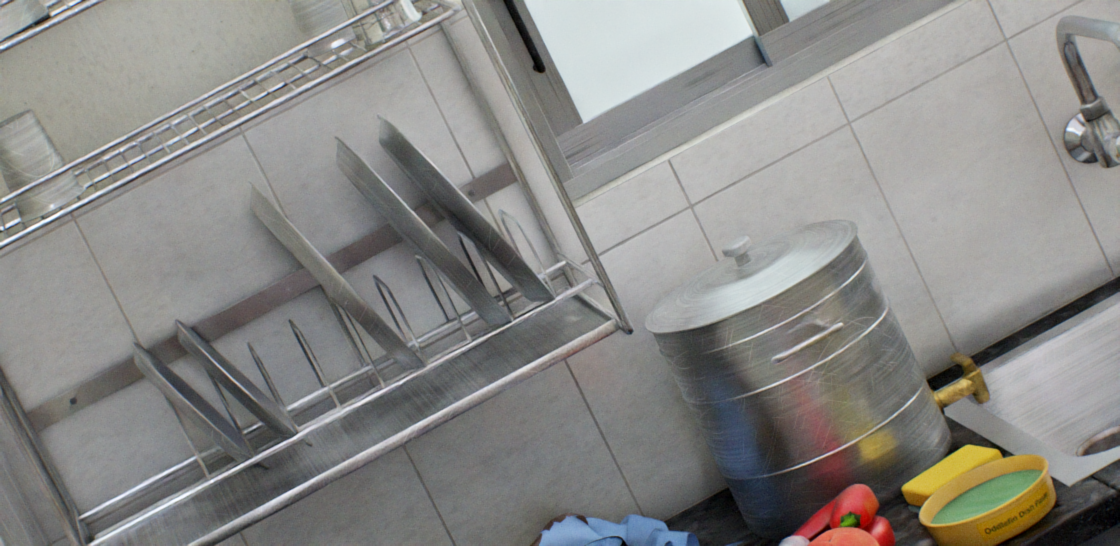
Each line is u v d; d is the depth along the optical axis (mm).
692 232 3659
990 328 3742
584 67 3708
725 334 3369
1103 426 3681
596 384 3661
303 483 3349
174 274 3553
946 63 3690
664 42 3722
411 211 3323
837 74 3667
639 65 3720
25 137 3282
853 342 3385
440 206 3448
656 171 3642
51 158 3293
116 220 3534
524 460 3657
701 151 3649
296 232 3323
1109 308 3671
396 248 3597
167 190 3540
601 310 3446
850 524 3235
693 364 3409
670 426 3684
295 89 3294
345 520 3626
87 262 3534
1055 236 3742
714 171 3655
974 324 3738
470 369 3520
